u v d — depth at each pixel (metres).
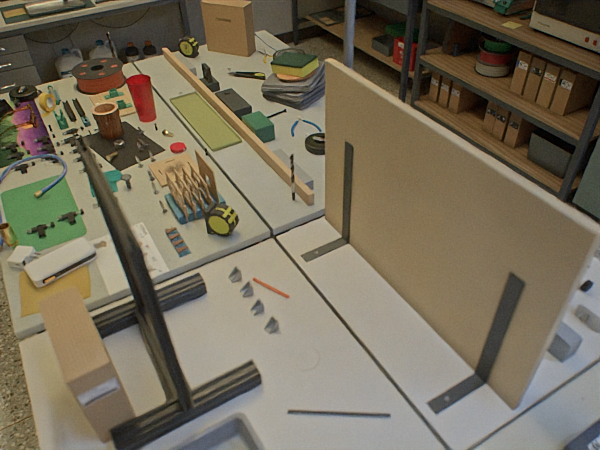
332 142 1.230
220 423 0.939
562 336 1.038
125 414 0.950
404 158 0.998
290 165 1.386
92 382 0.855
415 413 0.990
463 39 3.019
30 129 1.811
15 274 1.277
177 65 2.106
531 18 2.421
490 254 0.881
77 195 1.514
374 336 1.128
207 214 1.317
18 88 1.992
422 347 1.102
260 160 1.623
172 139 1.734
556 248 0.750
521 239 0.805
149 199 1.489
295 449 0.944
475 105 3.162
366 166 1.133
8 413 1.849
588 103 2.540
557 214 0.726
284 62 1.863
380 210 1.149
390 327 1.144
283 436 0.963
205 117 1.833
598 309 1.112
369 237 1.240
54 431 0.985
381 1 3.117
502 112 2.782
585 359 1.068
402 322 1.154
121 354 1.113
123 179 1.499
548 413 0.960
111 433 0.932
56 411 1.016
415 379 1.045
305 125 1.776
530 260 0.804
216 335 1.143
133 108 1.888
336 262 1.302
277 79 1.899
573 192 2.702
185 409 0.954
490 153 2.840
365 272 1.273
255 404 1.014
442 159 0.901
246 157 1.638
